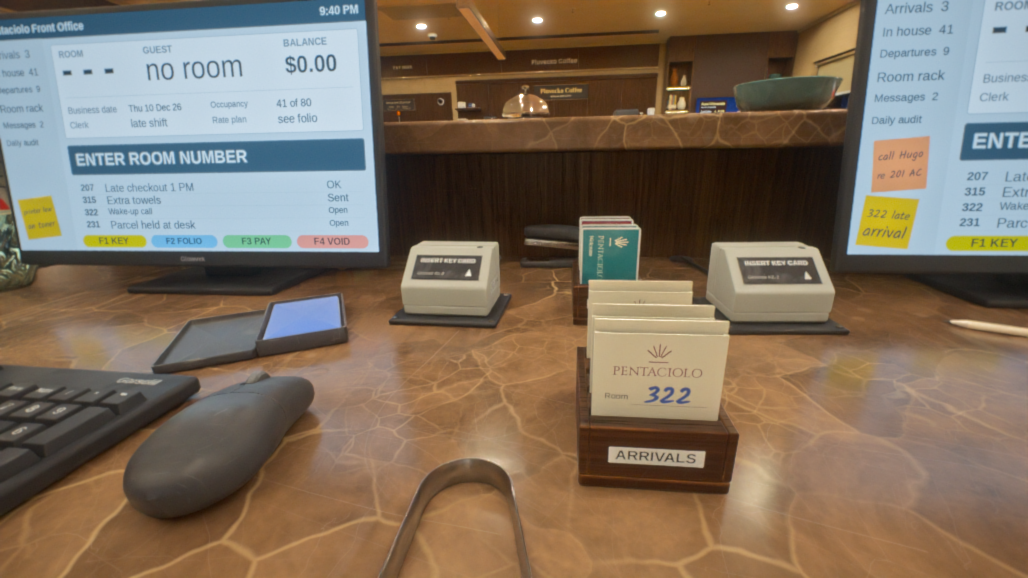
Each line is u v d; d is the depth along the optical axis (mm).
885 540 185
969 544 182
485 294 418
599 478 215
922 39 404
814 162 609
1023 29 394
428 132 537
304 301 458
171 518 204
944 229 428
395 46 6936
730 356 349
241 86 482
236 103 486
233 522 201
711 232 655
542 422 270
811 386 303
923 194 425
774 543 184
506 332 404
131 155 510
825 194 621
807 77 585
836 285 519
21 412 251
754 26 6401
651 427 205
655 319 220
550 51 7329
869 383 306
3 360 369
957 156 416
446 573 174
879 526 192
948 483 215
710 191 636
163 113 498
